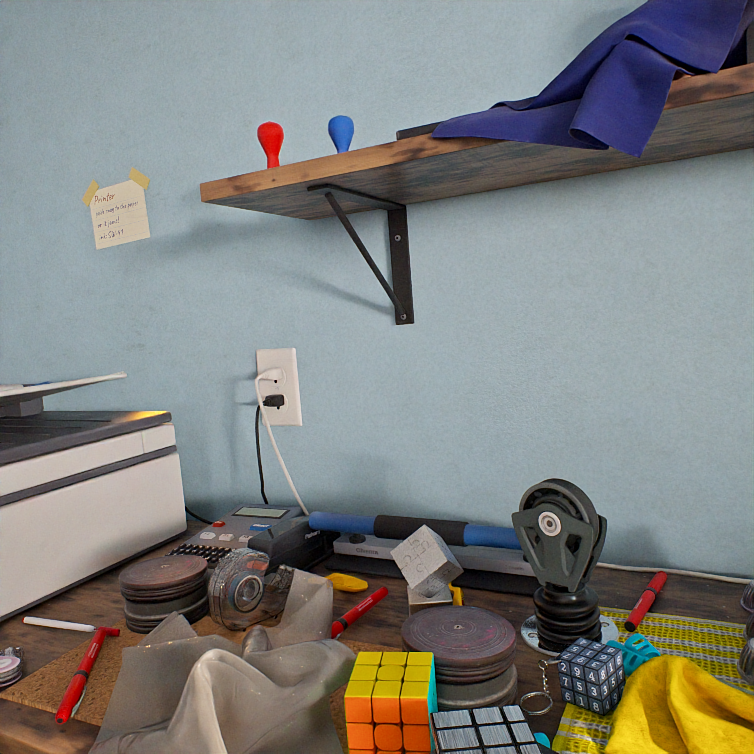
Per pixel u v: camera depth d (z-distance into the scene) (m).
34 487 0.724
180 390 1.018
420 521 0.678
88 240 1.073
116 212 1.033
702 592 0.641
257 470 0.965
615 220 0.689
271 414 0.933
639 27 0.455
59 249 1.110
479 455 0.796
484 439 0.790
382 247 0.822
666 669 0.457
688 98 0.458
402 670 0.437
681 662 0.457
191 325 0.990
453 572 0.585
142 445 0.862
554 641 0.560
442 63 0.756
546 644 0.559
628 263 0.689
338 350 0.872
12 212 1.156
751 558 0.669
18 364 1.203
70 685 0.532
